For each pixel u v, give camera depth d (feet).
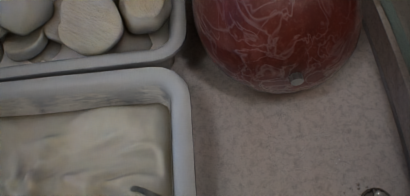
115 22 1.328
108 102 1.347
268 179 1.329
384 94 1.471
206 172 1.349
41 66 1.322
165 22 1.410
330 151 1.369
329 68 1.207
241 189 1.316
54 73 1.322
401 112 1.354
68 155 1.269
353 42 1.200
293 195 1.299
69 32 1.371
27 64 1.338
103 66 1.320
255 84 1.263
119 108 1.314
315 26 1.089
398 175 1.313
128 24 1.358
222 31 1.169
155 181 1.197
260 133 1.412
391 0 1.497
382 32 1.450
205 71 1.544
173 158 1.182
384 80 1.479
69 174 1.224
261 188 1.315
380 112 1.434
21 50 1.421
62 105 1.336
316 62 1.161
